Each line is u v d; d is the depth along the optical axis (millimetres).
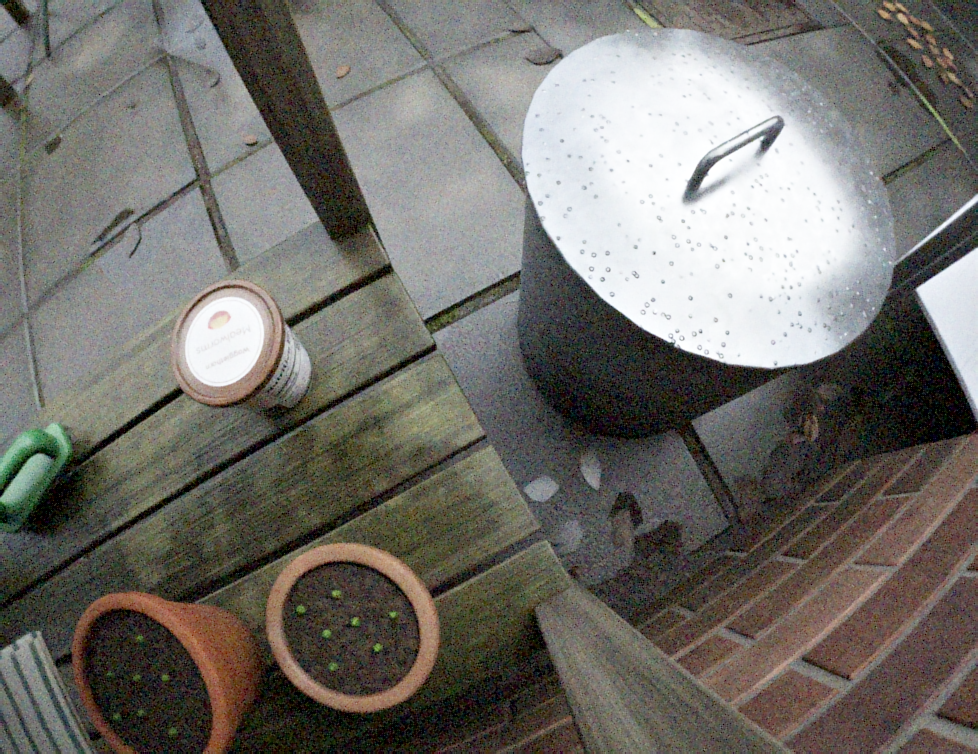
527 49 895
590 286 352
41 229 839
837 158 376
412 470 461
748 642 398
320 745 405
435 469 730
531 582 439
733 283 349
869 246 358
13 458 380
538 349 609
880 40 944
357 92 878
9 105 951
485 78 878
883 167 844
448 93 870
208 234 816
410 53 897
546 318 504
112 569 439
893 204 824
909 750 156
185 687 304
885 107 884
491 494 456
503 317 776
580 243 358
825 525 524
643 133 375
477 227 807
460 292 784
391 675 332
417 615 336
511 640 428
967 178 850
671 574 692
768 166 370
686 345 342
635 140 374
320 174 413
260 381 364
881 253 358
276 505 455
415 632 339
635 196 363
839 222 361
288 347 400
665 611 611
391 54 897
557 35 904
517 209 814
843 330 344
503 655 425
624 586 690
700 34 409
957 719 148
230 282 381
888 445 725
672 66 394
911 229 813
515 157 836
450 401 474
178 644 311
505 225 807
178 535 448
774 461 721
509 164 838
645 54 399
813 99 393
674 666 178
